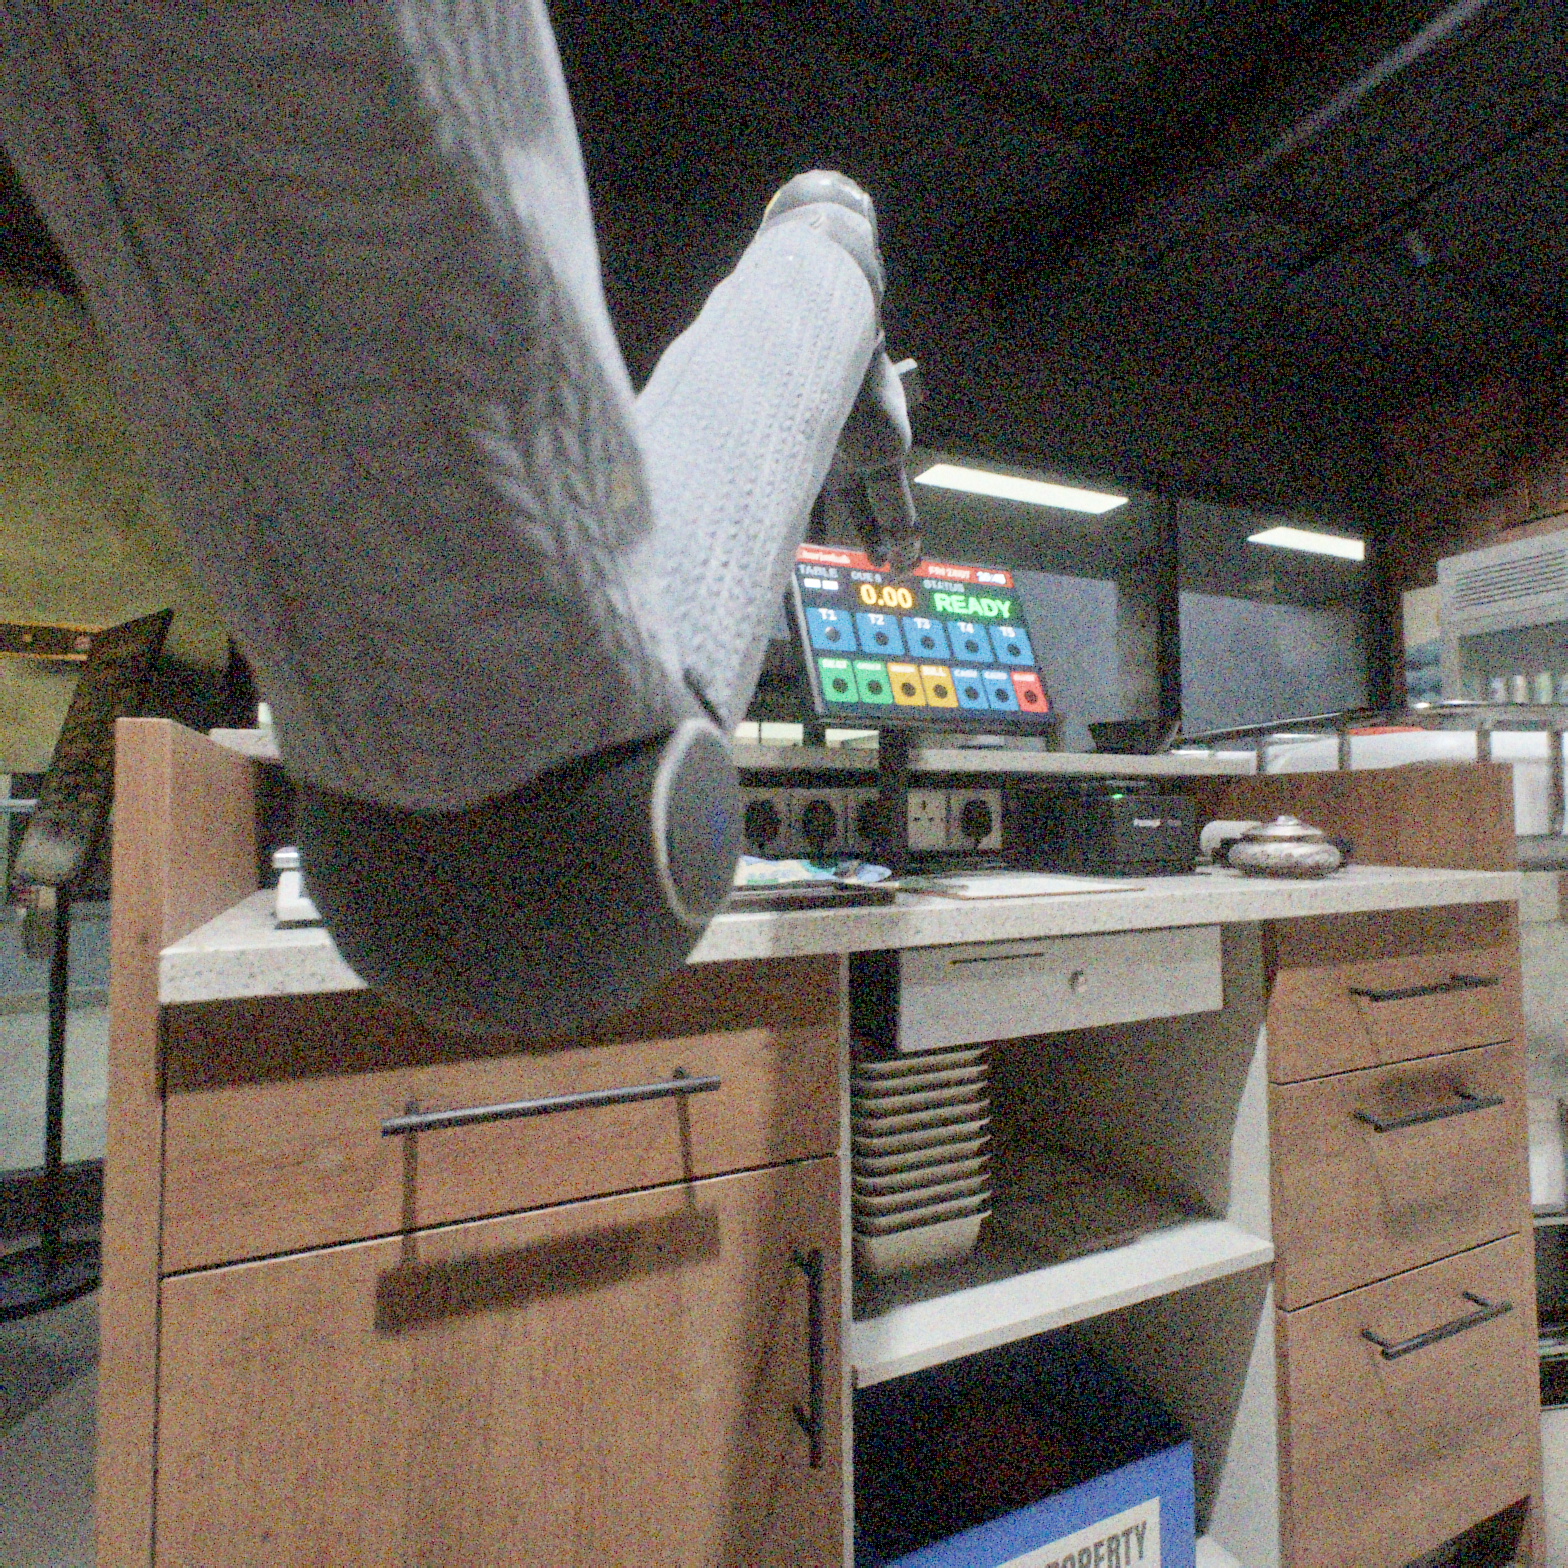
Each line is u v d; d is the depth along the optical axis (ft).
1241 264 10.080
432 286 0.538
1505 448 12.790
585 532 0.633
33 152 0.504
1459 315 11.141
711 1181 2.376
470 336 0.557
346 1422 2.003
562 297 0.595
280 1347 1.957
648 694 0.692
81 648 7.365
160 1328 1.904
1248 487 13.046
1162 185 7.850
